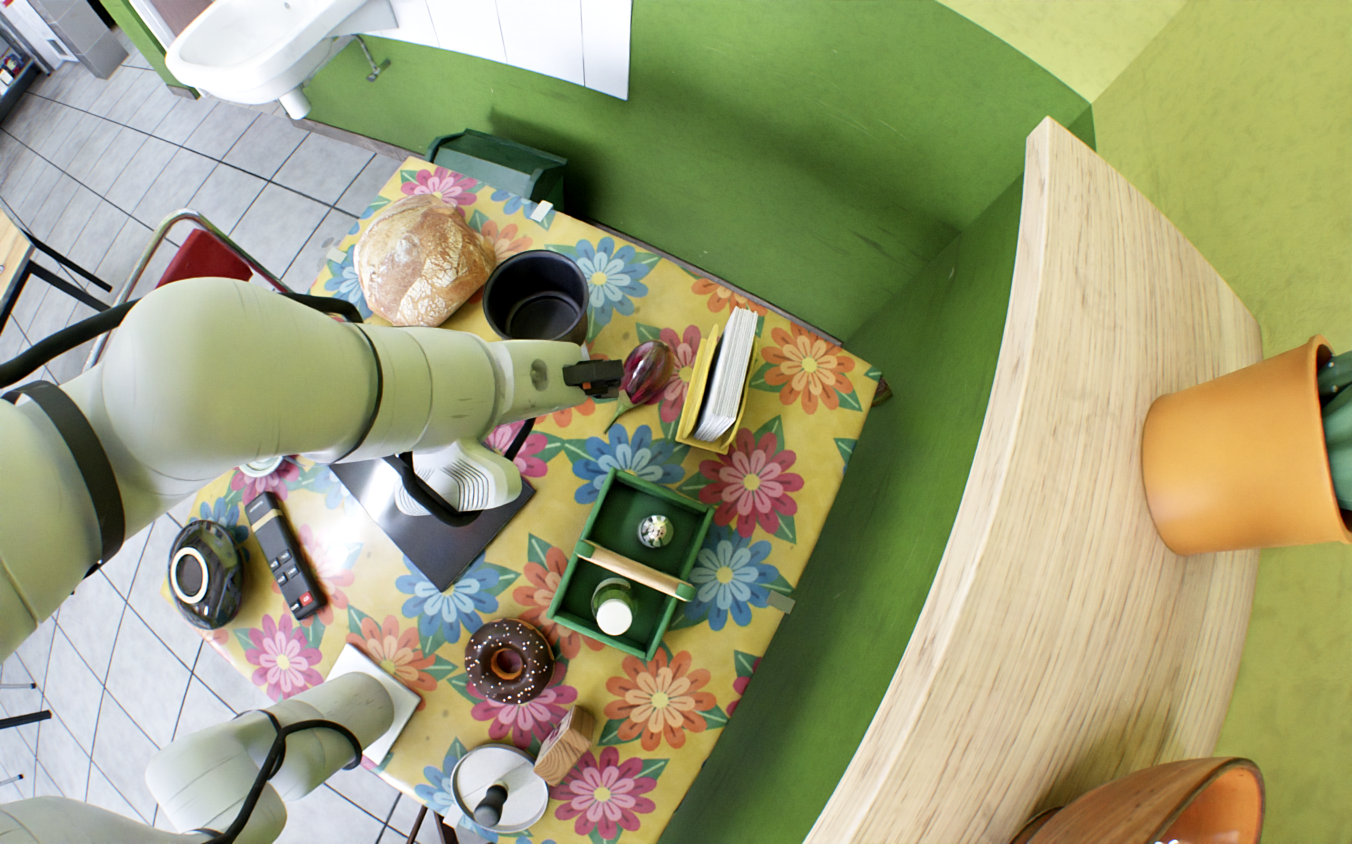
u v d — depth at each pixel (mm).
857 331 1306
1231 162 211
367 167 1553
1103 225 176
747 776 632
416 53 1005
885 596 570
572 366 358
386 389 218
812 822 433
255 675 537
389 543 589
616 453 627
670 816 535
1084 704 130
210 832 193
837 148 812
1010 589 138
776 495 626
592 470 621
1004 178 664
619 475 561
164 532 1249
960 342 673
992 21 449
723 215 1159
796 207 1013
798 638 749
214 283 134
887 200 861
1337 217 110
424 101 1192
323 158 1559
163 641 1172
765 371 659
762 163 942
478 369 283
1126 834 67
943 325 759
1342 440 65
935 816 122
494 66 974
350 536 587
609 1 704
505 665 567
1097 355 159
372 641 562
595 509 551
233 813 231
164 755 225
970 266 732
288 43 669
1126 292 168
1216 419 115
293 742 341
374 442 224
